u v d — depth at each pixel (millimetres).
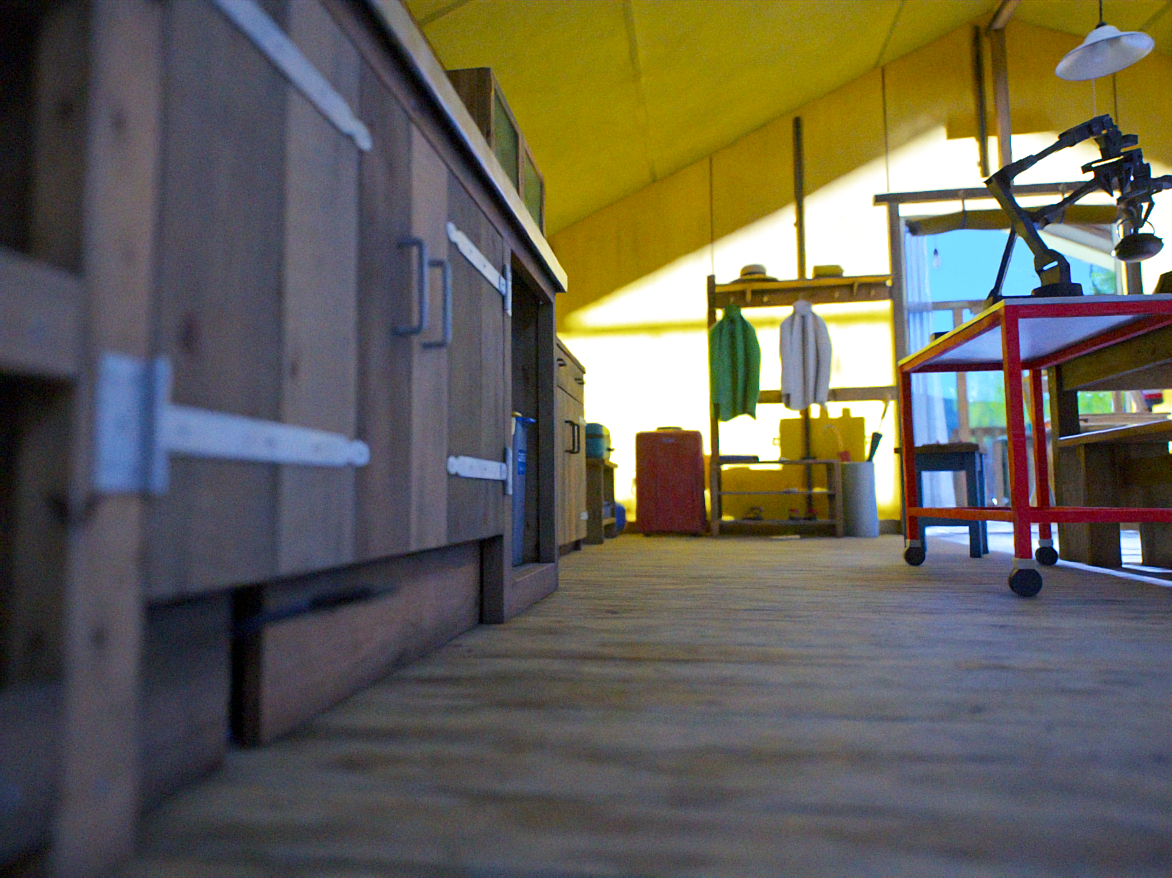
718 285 5046
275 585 822
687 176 5411
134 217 558
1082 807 617
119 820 530
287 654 843
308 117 815
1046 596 1905
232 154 679
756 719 871
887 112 5252
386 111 1022
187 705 679
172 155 601
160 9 590
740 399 5060
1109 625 1469
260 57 727
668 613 1656
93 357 517
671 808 623
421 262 1037
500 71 3543
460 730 841
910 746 774
